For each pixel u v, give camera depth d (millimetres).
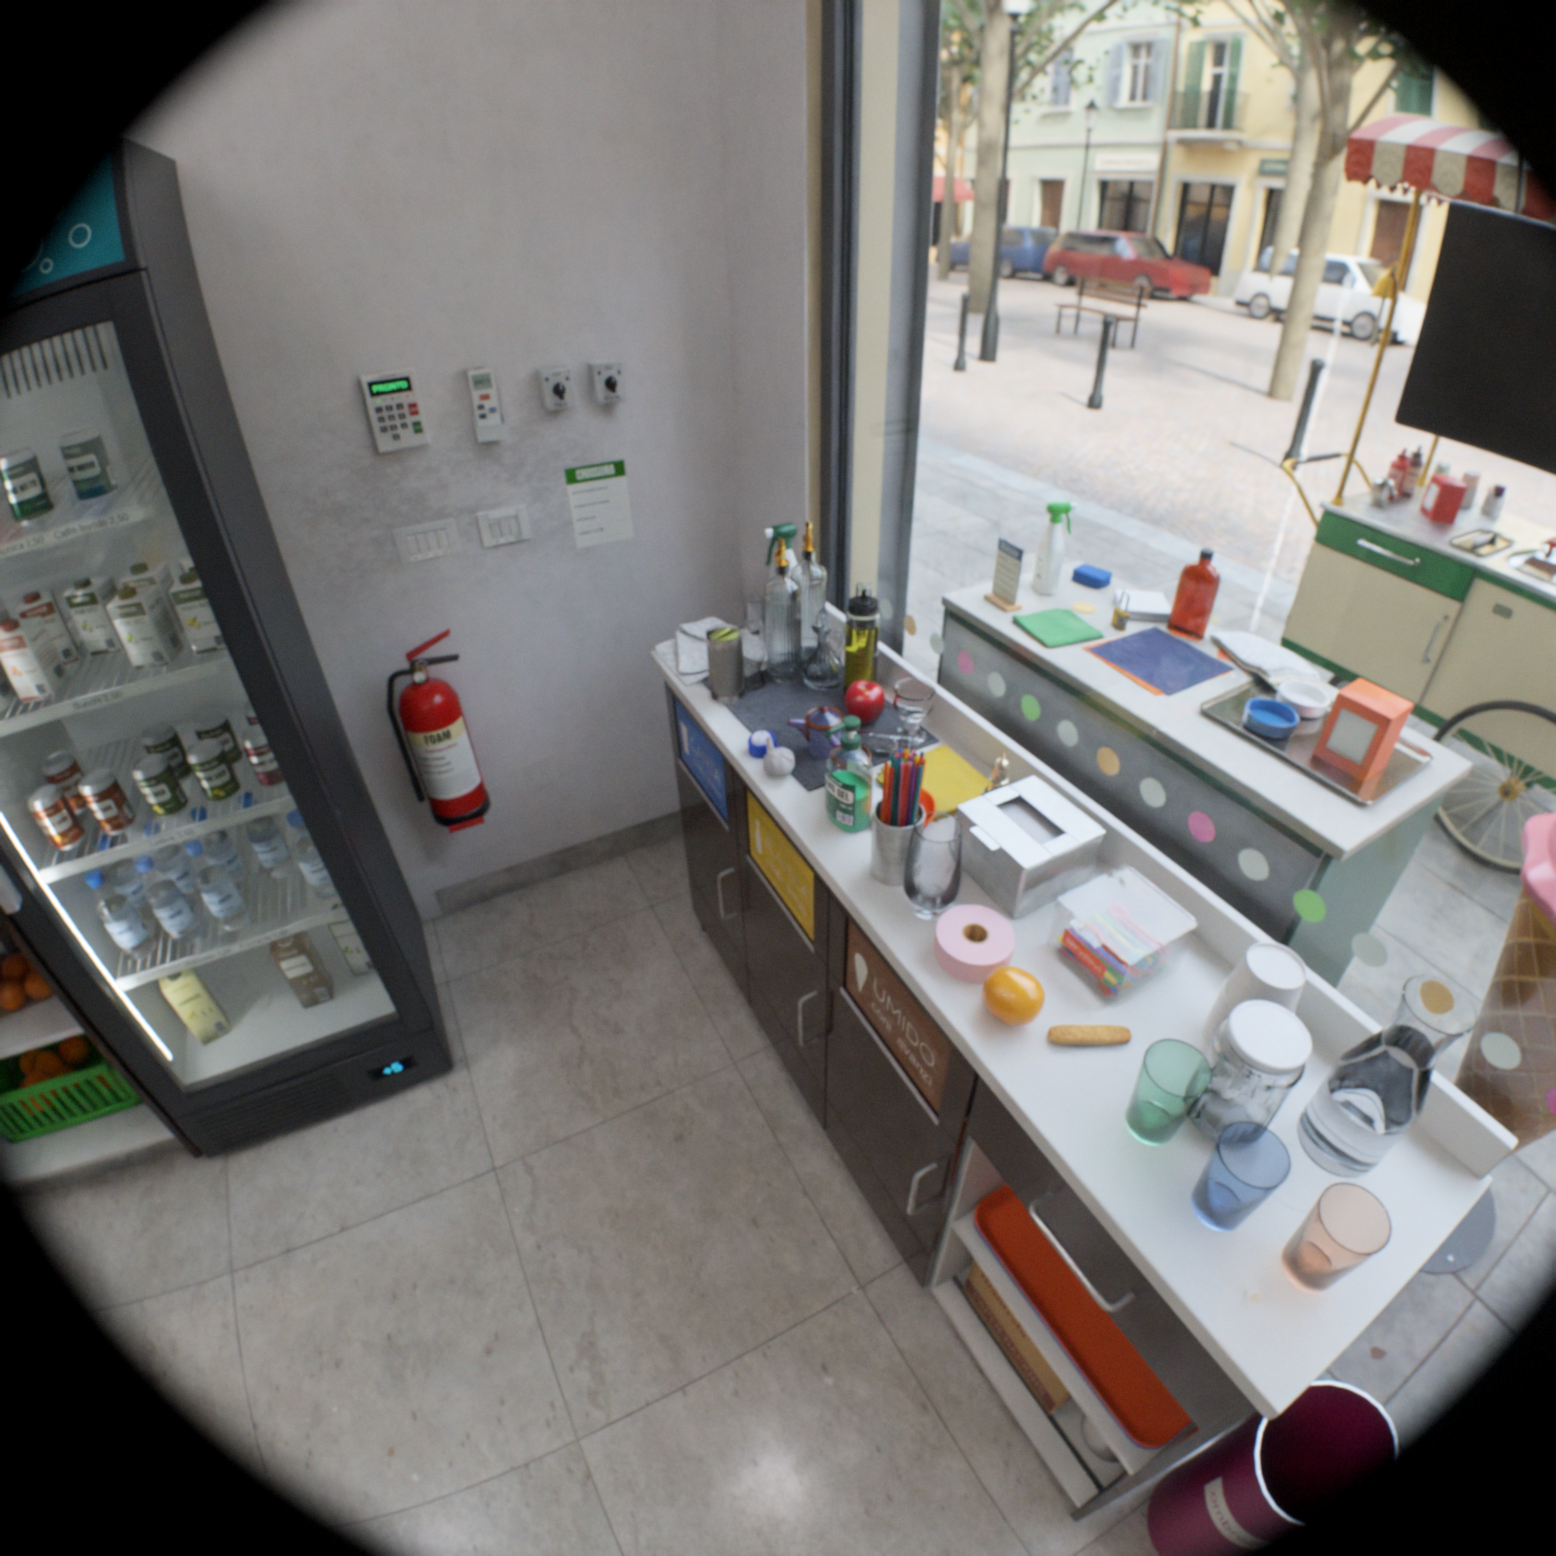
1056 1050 947
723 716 1554
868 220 1538
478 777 2030
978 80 17819
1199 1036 957
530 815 2327
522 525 1888
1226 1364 668
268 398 1498
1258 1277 719
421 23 1283
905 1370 1395
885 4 1324
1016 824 1154
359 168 1371
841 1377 1386
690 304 1823
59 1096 1635
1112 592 2076
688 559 2161
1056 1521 1171
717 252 1789
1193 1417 766
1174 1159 828
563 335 1724
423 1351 1394
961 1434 1301
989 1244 1198
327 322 1484
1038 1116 877
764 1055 1970
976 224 13752
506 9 1338
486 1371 1374
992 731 1384
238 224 1317
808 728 1400
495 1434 1283
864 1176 1543
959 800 1320
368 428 1624
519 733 2175
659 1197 1675
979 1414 1327
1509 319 558
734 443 2055
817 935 1382
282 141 1280
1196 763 1495
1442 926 2268
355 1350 1382
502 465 1804
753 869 1609
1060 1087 906
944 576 4399
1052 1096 897
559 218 1595
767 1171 1727
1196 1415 760
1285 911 1399
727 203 1720
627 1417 1323
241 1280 1466
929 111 1496
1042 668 1807
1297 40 15949
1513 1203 1552
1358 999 2066
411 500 1743
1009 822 1134
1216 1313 695
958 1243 1350
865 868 1206
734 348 1899
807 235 1497
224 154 1240
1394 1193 776
